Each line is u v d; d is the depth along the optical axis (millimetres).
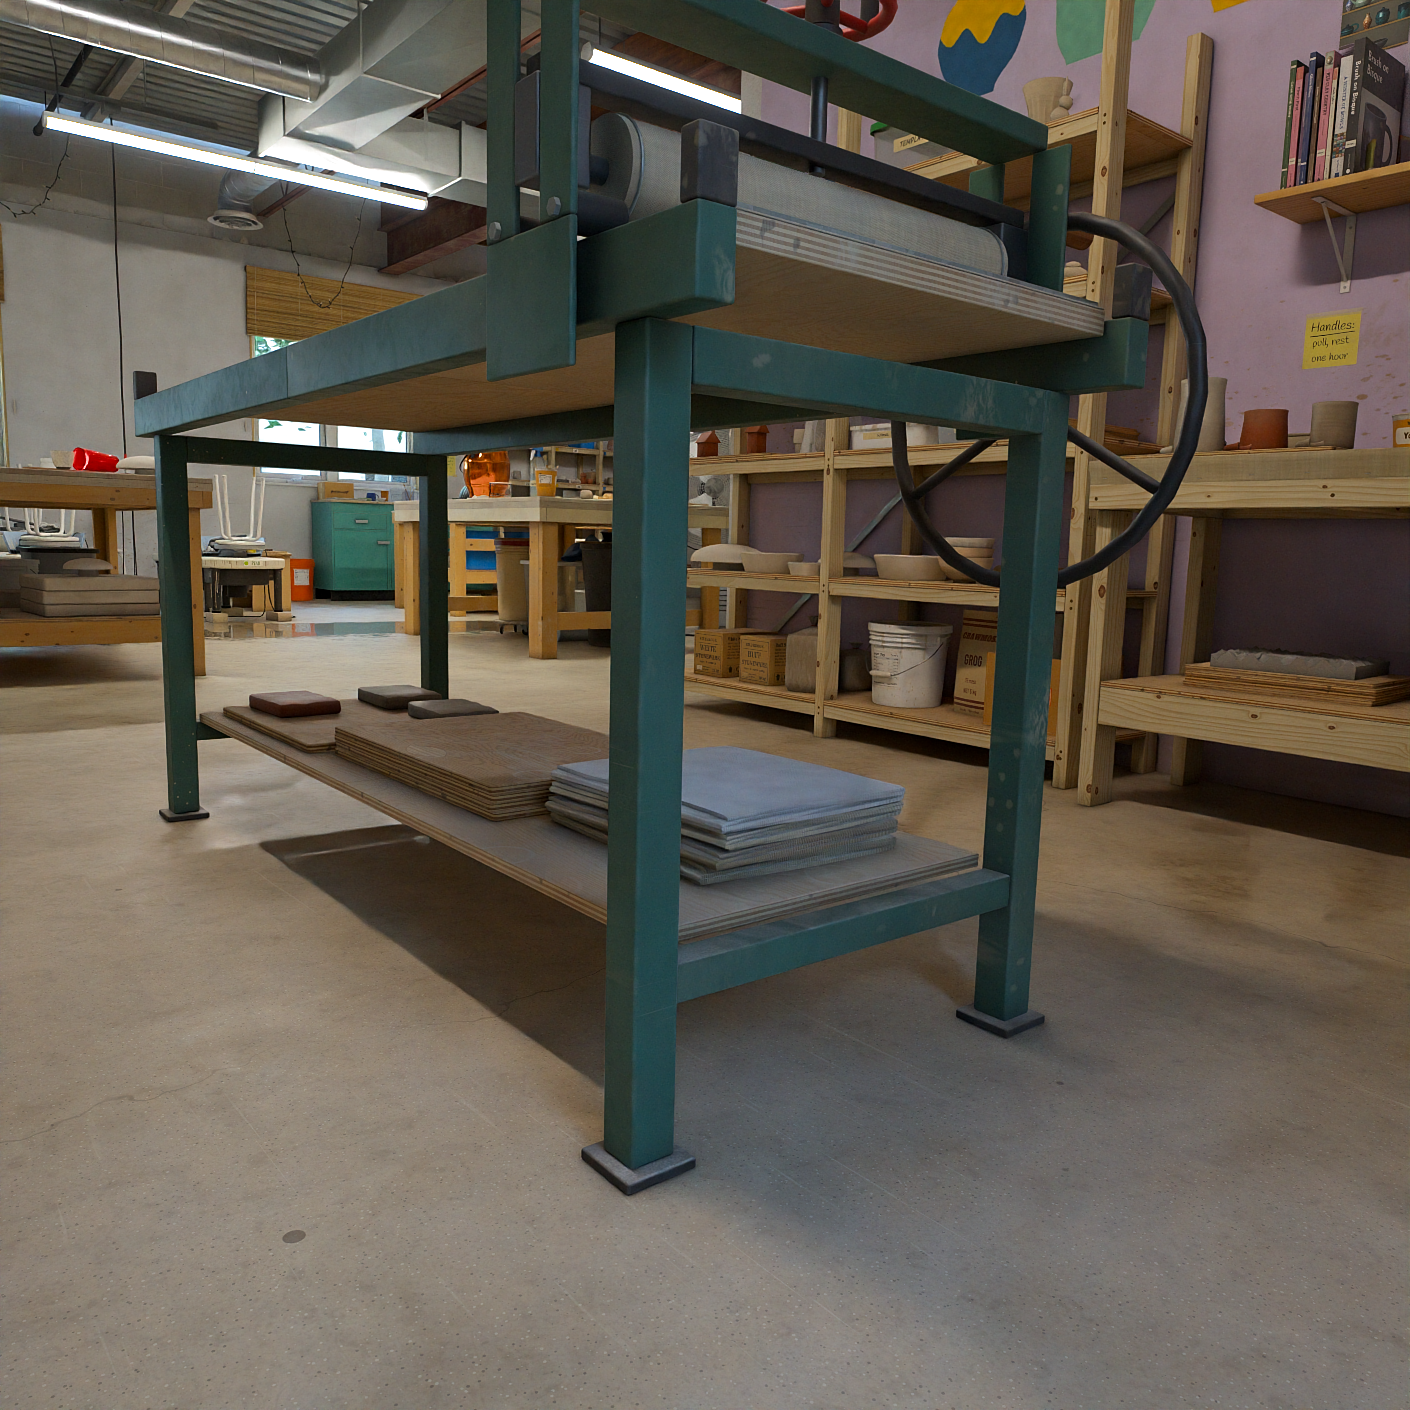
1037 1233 977
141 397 2256
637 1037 1018
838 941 1181
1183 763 2907
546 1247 939
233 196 8086
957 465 1558
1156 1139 1140
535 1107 1171
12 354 8669
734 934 1128
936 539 1592
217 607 7355
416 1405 763
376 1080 1219
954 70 3477
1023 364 1331
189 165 9332
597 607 6320
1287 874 2119
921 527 1609
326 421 2415
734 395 1034
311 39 7356
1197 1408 779
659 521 963
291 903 1796
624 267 923
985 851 1391
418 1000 1434
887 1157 1093
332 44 6027
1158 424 2958
